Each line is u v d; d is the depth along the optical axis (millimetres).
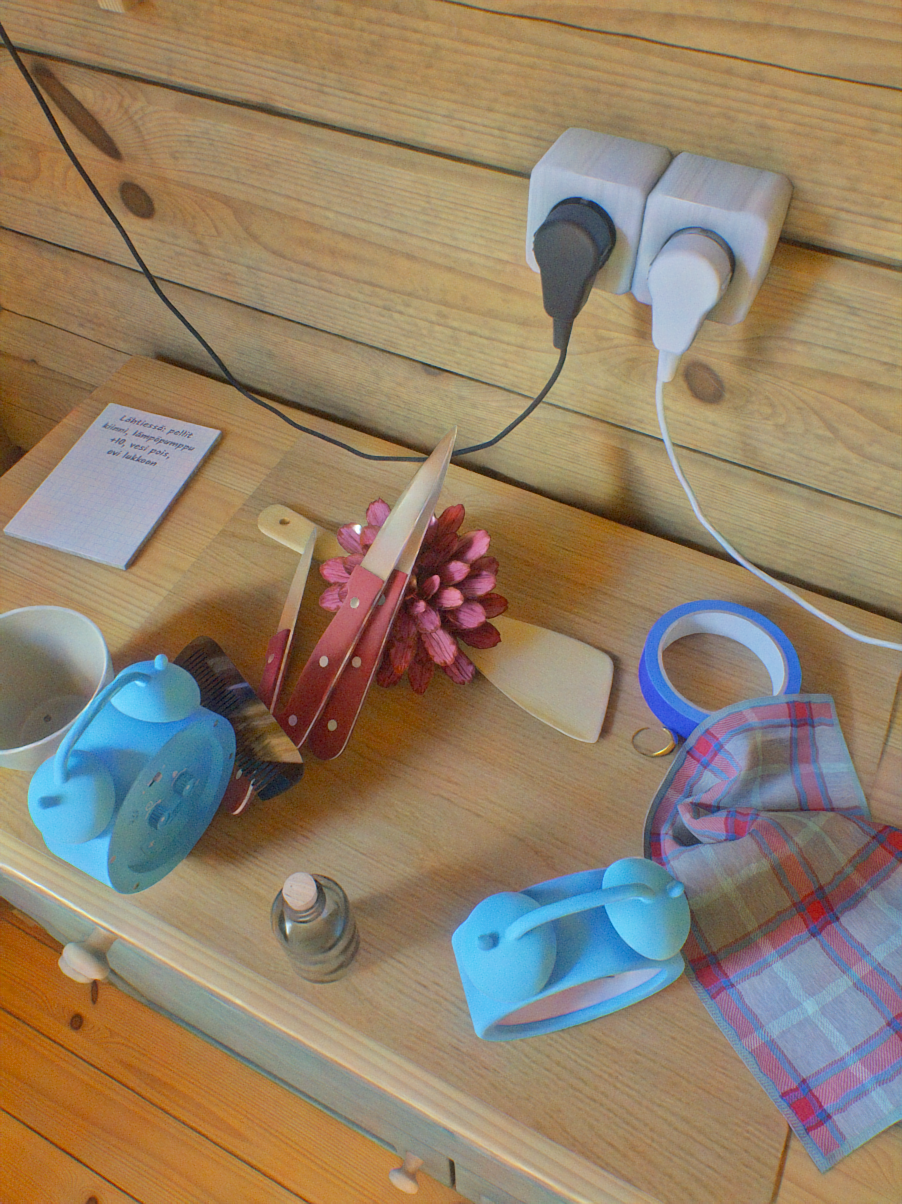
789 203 468
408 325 654
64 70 633
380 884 520
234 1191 1141
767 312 518
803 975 478
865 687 592
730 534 661
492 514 685
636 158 470
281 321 725
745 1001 479
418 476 548
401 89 521
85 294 806
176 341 796
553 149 477
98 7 575
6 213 773
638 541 670
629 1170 436
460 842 534
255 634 623
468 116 514
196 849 533
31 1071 1225
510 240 562
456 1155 683
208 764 523
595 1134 445
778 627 592
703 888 503
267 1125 1183
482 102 504
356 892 517
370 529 593
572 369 615
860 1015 462
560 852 530
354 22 504
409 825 540
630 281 495
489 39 477
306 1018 480
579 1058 465
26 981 1293
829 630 619
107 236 734
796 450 580
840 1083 455
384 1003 482
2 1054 1237
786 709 554
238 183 629
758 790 547
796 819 518
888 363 508
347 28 508
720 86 442
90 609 640
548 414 662
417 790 554
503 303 600
